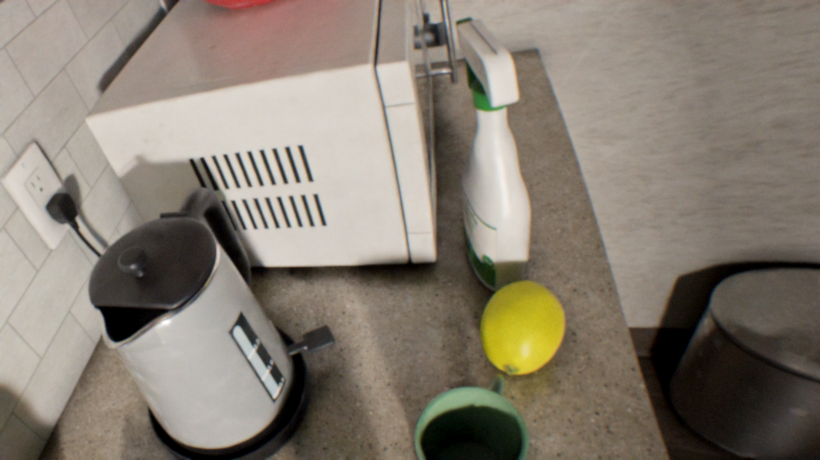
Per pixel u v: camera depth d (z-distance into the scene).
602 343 0.413
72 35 0.702
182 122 0.555
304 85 0.469
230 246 0.569
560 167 0.579
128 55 0.814
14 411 0.579
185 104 0.537
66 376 0.658
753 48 0.650
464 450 0.403
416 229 0.534
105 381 0.657
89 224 0.715
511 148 0.426
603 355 0.406
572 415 0.384
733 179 0.777
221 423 0.465
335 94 0.463
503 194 0.435
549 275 0.488
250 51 0.550
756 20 0.629
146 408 0.600
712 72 0.686
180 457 0.510
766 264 0.857
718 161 0.766
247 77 0.506
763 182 0.763
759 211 0.797
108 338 0.406
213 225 0.549
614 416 0.368
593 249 0.483
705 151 0.764
